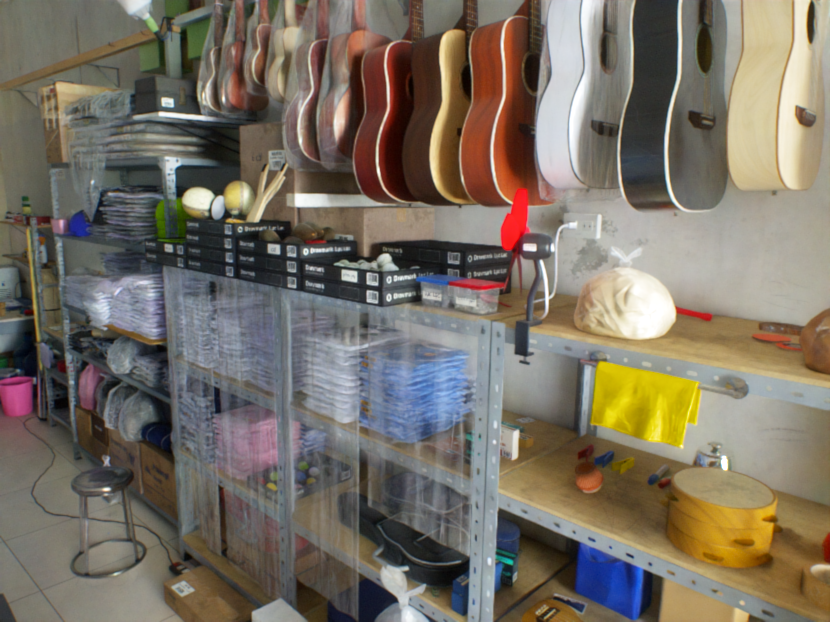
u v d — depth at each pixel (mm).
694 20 1401
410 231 2388
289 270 2124
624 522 1562
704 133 1493
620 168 1429
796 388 1195
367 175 2007
